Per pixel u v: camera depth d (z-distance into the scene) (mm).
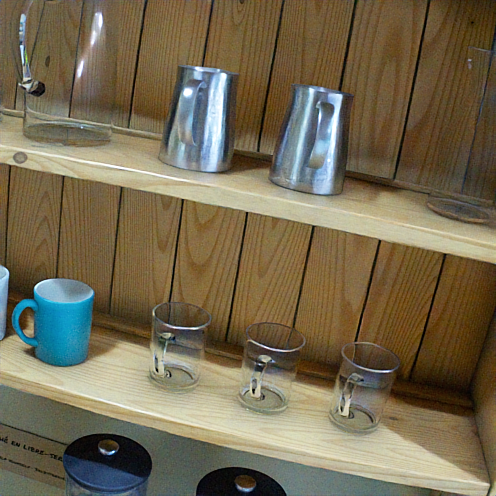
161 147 721
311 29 816
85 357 836
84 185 934
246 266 926
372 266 894
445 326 900
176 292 957
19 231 976
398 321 910
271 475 1040
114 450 863
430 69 803
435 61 799
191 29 842
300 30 819
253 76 847
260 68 842
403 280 892
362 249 889
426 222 657
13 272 999
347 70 823
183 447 1053
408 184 804
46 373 791
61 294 855
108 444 871
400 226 636
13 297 960
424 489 1000
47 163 682
